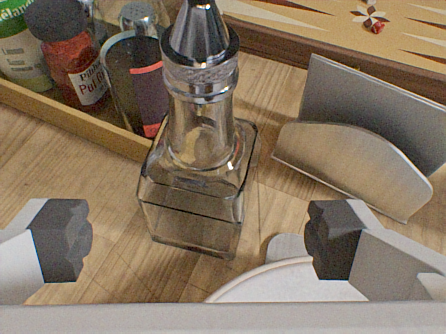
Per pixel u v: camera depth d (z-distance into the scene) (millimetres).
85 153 325
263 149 333
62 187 305
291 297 227
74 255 91
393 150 243
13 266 82
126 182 309
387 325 51
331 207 96
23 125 340
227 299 215
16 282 83
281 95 371
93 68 300
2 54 310
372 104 242
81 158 321
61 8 267
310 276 227
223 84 150
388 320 52
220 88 151
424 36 420
